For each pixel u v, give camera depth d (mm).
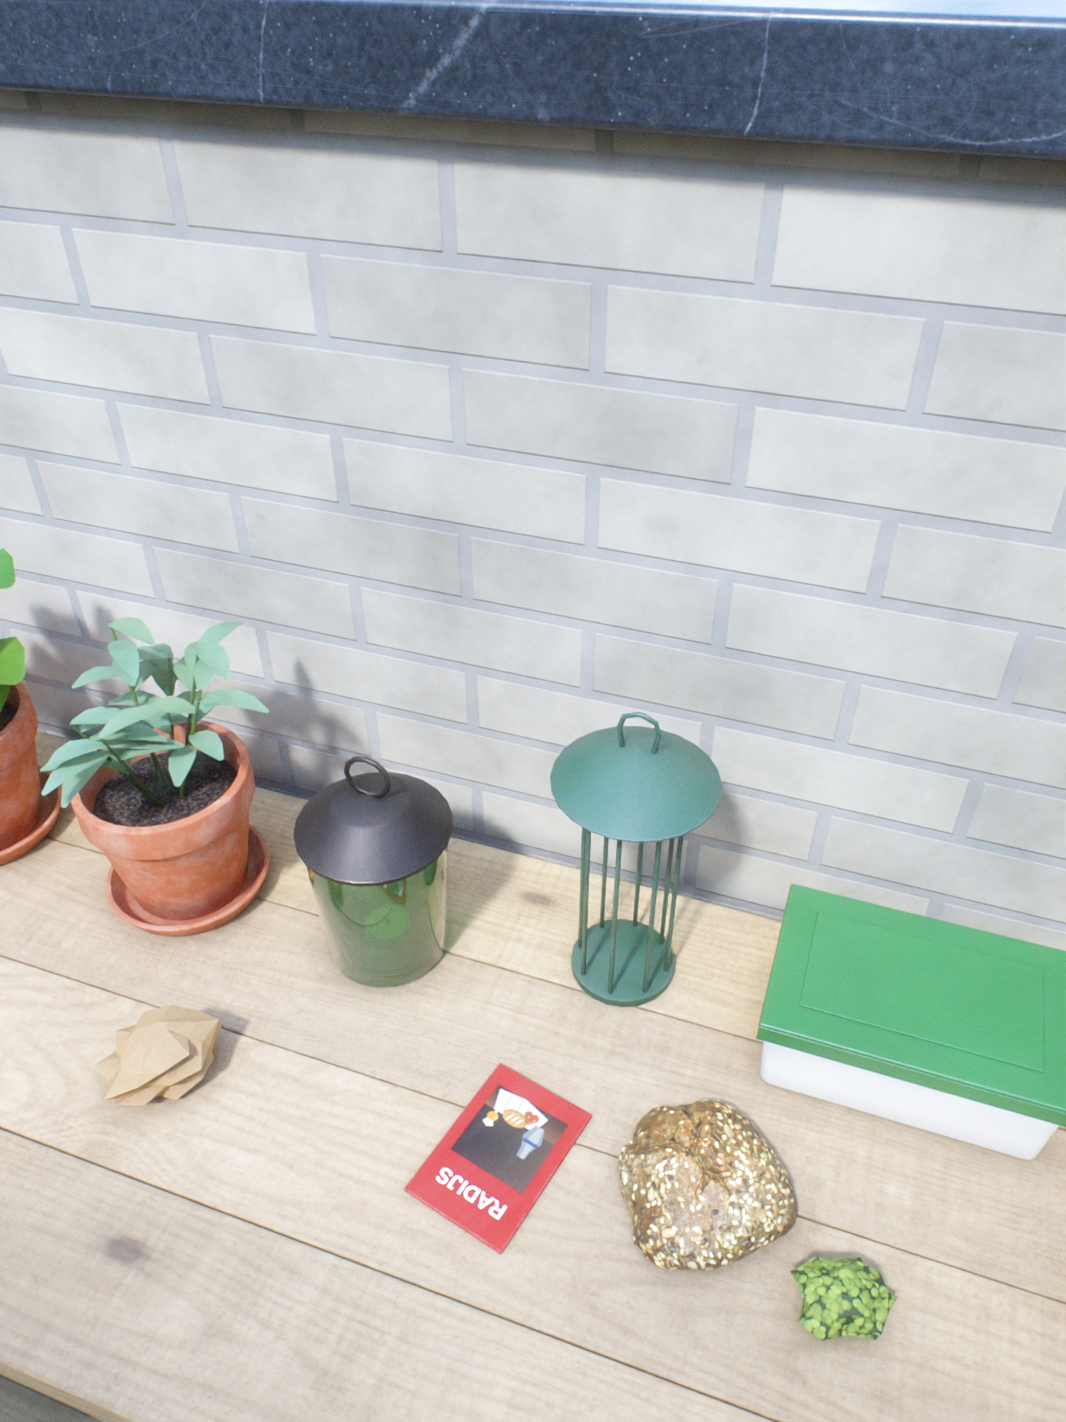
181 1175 745
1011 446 648
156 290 785
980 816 814
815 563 737
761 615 775
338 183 692
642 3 560
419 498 815
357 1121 776
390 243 704
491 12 582
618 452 737
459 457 782
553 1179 742
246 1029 837
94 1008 852
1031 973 777
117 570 972
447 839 809
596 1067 810
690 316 667
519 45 587
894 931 808
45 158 752
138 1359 654
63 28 667
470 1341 661
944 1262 699
